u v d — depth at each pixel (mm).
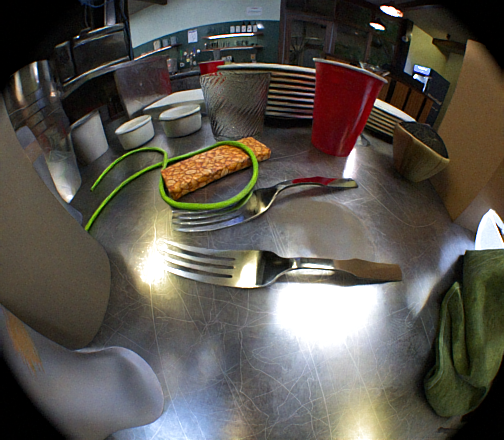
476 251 81
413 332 77
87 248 81
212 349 80
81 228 85
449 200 154
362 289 102
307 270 112
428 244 124
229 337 85
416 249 121
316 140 205
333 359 76
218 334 86
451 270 103
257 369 74
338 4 1053
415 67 1496
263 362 77
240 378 70
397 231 133
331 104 151
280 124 265
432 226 139
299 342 84
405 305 91
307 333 87
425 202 164
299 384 68
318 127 188
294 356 79
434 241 126
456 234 132
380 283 104
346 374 68
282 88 202
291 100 211
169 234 127
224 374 71
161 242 122
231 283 104
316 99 165
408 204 158
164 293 98
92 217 129
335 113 156
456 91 85
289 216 139
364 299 98
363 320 89
